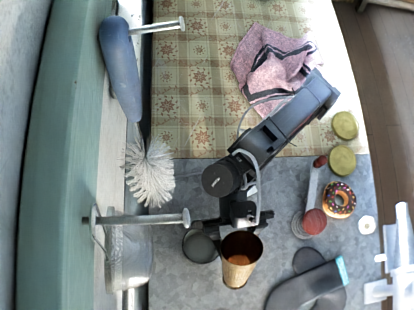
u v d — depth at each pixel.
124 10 0.445
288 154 0.987
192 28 1.160
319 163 0.884
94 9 0.199
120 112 0.516
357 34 2.190
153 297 0.834
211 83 1.078
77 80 0.164
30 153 0.148
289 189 0.946
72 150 0.155
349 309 0.797
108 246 0.259
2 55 0.127
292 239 0.889
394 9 2.310
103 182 0.365
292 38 1.143
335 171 0.953
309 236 0.879
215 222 0.758
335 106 1.048
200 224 0.752
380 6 2.313
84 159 0.179
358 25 2.223
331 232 0.892
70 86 0.160
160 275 0.858
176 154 0.989
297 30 1.164
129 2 0.450
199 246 0.886
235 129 1.019
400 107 1.967
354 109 1.044
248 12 1.191
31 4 0.155
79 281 0.155
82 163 0.174
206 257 0.874
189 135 1.012
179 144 1.001
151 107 1.048
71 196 0.151
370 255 0.857
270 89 1.053
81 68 0.172
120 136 0.516
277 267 0.860
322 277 0.827
